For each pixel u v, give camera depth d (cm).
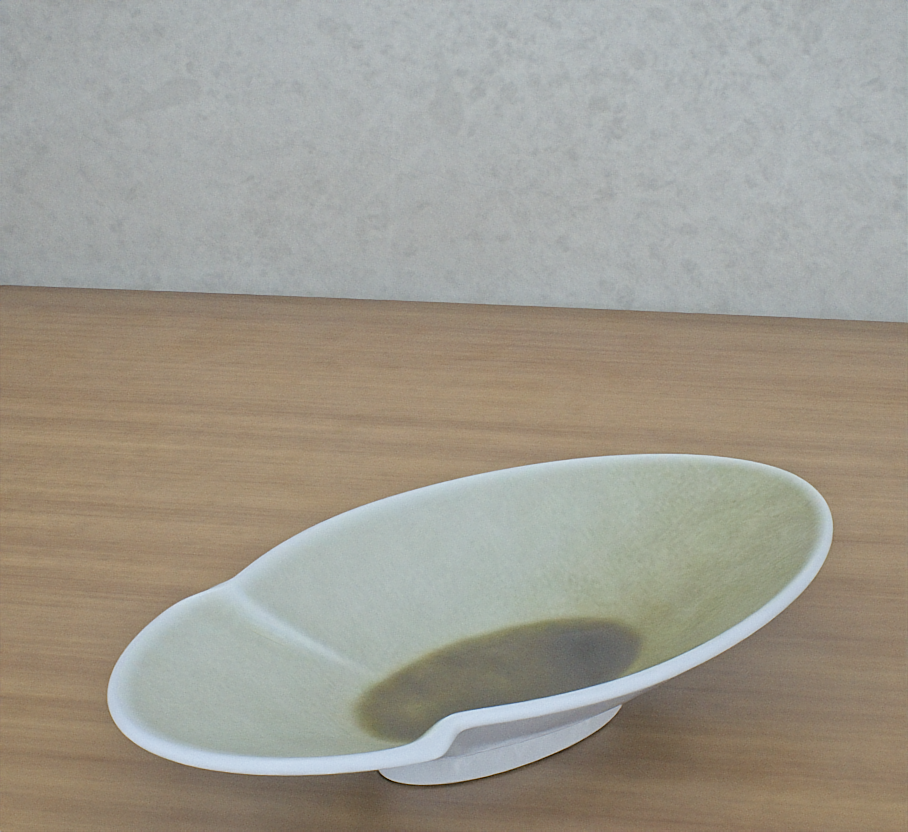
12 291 58.4
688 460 41.5
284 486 47.3
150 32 56.5
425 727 36.6
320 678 37.5
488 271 57.1
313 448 49.0
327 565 39.0
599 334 54.5
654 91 54.7
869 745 37.5
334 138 56.6
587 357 53.2
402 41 55.4
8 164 58.5
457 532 40.4
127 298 57.6
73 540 45.3
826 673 39.7
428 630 39.1
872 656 40.2
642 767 37.2
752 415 49.9
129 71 56.9
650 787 36.6
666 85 54.5
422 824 35.8
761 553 39.4
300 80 56.2
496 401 51.0
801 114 54.2
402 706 37.2
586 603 40.0
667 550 40.5
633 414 50.2
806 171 54.7
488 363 53.1
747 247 55.6
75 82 57.3
